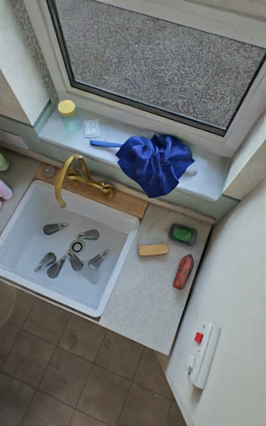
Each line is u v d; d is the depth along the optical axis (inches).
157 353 57.69
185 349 35.67
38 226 58.30
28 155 52.54
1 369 72.99
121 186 48.28
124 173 44.44
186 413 25.91
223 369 21.46
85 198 50.53
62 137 43.78
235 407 17.39
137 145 40.84
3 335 75.72
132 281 45.19
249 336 19.27
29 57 35.53
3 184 46.99
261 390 15.30
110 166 43.66
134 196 50.15
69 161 36.79
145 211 49.83
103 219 55.66
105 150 42.93
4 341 75.22
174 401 70.24
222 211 42.98
